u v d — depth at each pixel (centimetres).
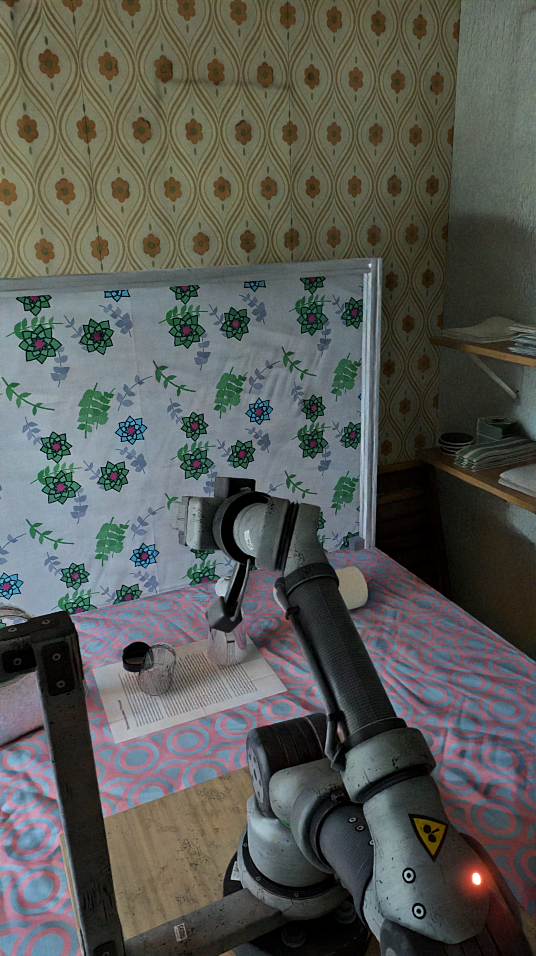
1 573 132.9
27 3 147.5
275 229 185.5
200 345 135.6
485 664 121.8
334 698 47.1
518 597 206.2
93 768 54.3
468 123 192.1
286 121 177.7
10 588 134.6
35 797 96.3
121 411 133.0
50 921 78.9
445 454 186.5
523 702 112.0
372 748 43.0
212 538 64.5
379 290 145.4
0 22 146.6
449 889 38.9
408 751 42.8
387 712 45.7
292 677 120.0
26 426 126.4
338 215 191.6
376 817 42.1
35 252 163.2
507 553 207.4
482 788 95.4
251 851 71.4
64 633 49.6
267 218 183.6
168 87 163.9
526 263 181.2
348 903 72.2
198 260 179.6
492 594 217.2
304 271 137.6
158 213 171.9
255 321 139.0
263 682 118.9
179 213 173.9
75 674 51.0
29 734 108.4
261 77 171.8
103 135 161.4
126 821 90.2
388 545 218.5
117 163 164.5
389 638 130.3
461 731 106.1
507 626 213.1
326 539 163.7
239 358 140.0
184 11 160.2
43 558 135.6
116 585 144.1
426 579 230.3
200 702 114.4
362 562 159.6
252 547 58.2
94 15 153.2
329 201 189.3
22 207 159.1
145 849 86.0
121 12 155.1
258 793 68.2
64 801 54.1
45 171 158.8
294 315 142.2
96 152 161.9
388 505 218.1
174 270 126.0
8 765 102.3
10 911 80.3
